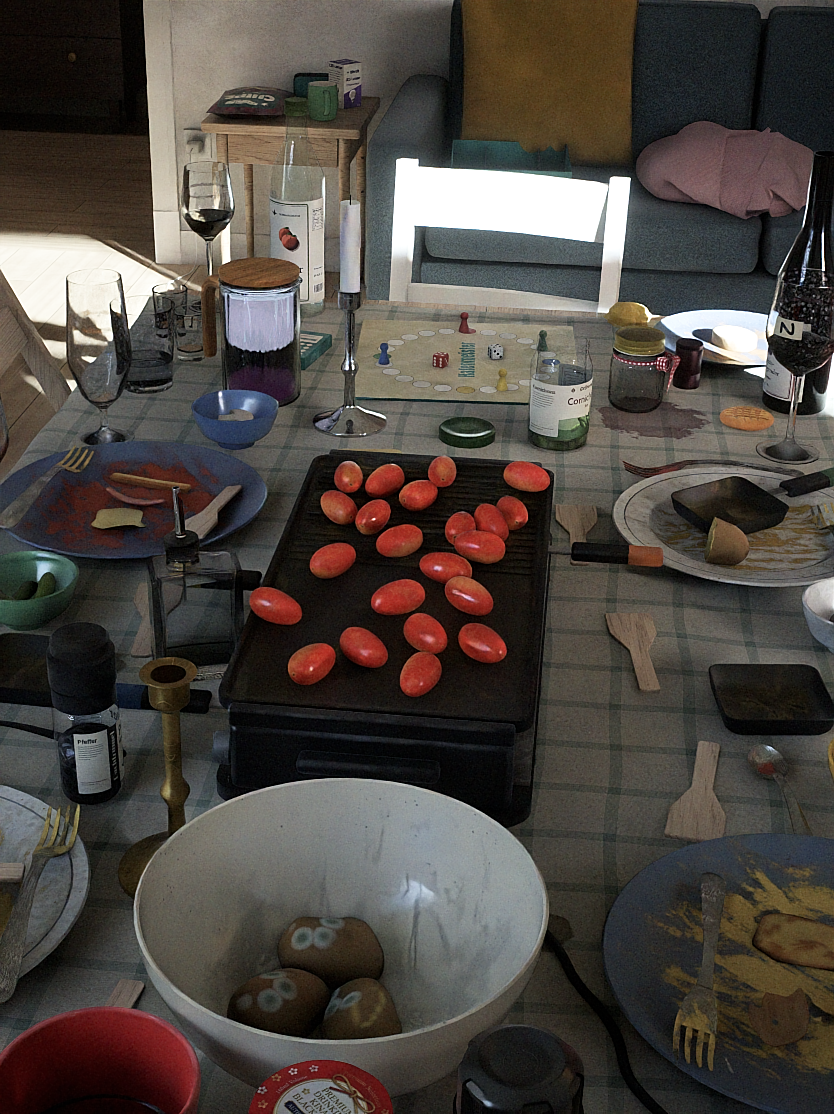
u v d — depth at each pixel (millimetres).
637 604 1486
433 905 1043
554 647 1414
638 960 1036
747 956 1051
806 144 4214
